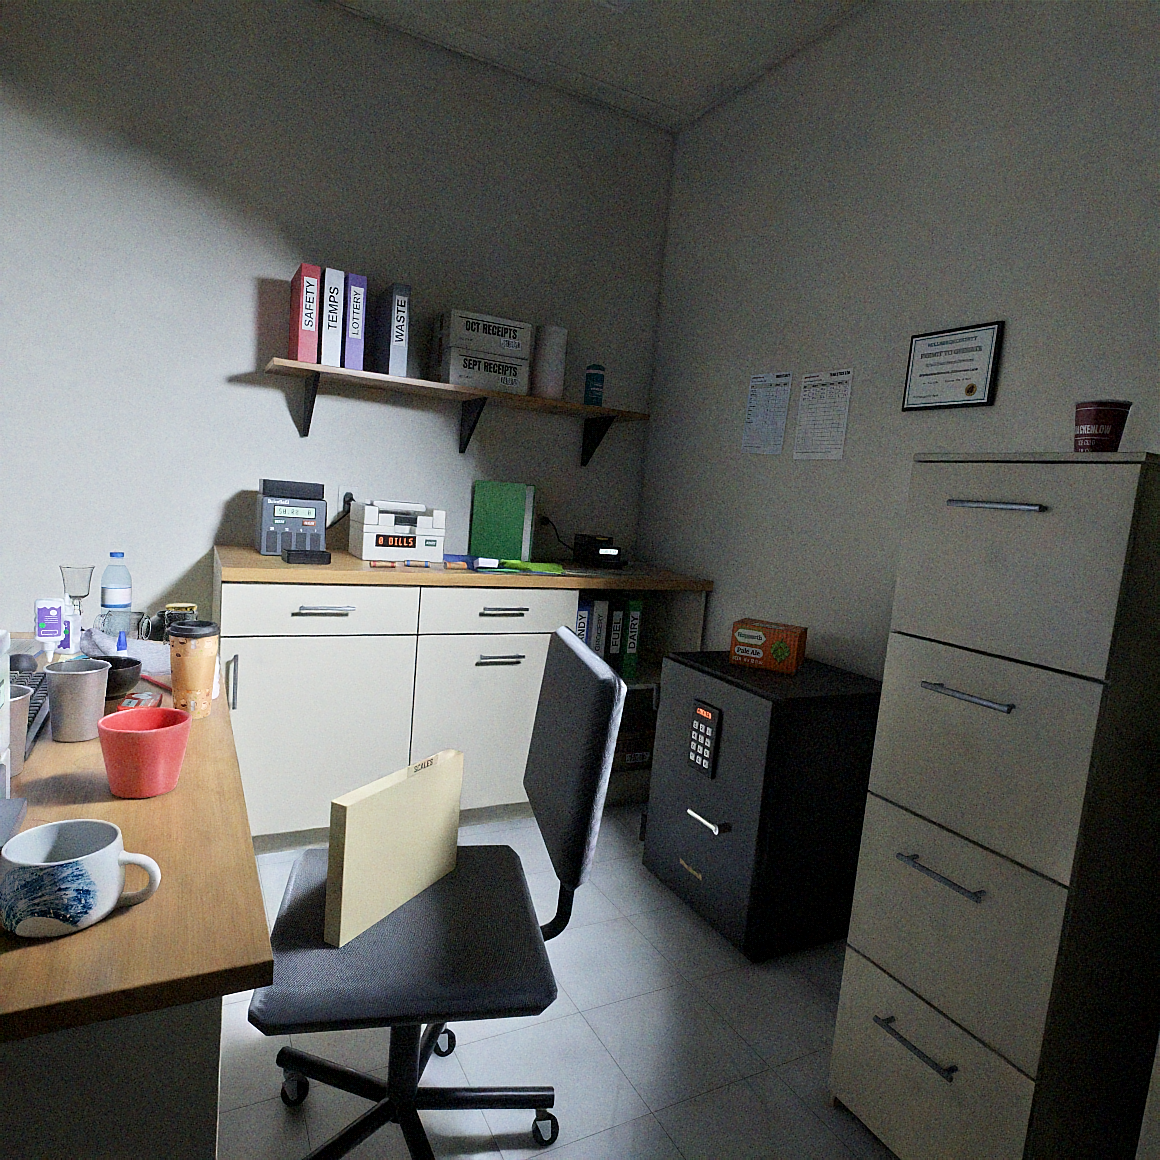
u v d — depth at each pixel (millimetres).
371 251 2698
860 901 1450
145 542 2500
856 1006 1453
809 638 2448
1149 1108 1009
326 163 2589
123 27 2279
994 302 1913
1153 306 1597
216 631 1299
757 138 2728
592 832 1111
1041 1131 1177
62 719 1137
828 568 2383
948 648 1297
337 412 2722
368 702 2315
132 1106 666
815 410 2440
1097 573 1088
